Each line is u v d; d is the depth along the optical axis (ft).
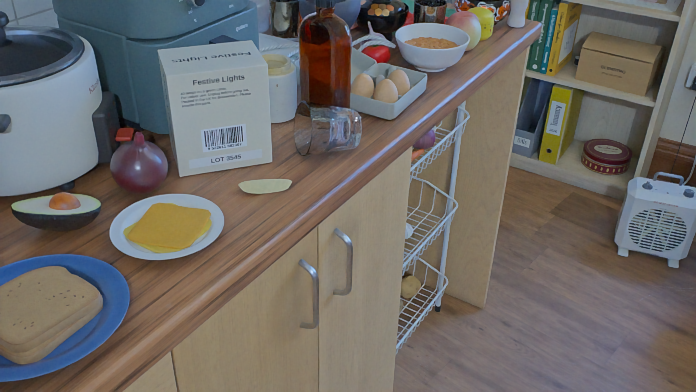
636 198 7.308
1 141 2.870
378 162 3.547
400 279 4.576
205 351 2.840
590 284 7.271
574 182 8.893
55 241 2.862
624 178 8.612
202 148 3.261
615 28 8.500
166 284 2.649
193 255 2.803
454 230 6.643
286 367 3.528
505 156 5.957
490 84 5.722
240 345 3.066
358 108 3.902
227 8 3.606
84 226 2.918
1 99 2.781
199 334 2.764
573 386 6.098
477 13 4.859
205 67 3.107
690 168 8.831
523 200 8.602
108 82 3.578
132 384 2.498
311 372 3.814
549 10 8.052
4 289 2.456
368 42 4.383
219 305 2.700
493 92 5.740
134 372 2.379
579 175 8.702
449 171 6.357
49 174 3.034
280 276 3.180
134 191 3.075
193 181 3.276
